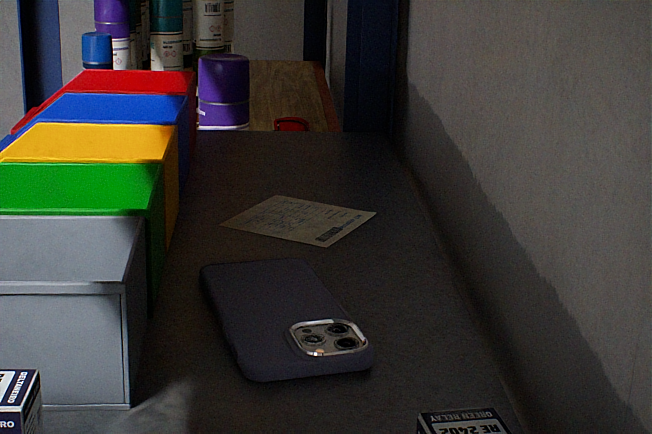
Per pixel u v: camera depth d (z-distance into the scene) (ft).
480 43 2.405
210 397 1.846
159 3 6.247
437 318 2.206
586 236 1.608
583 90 1.631
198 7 6.428
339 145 3.572
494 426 1.471
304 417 1.789
